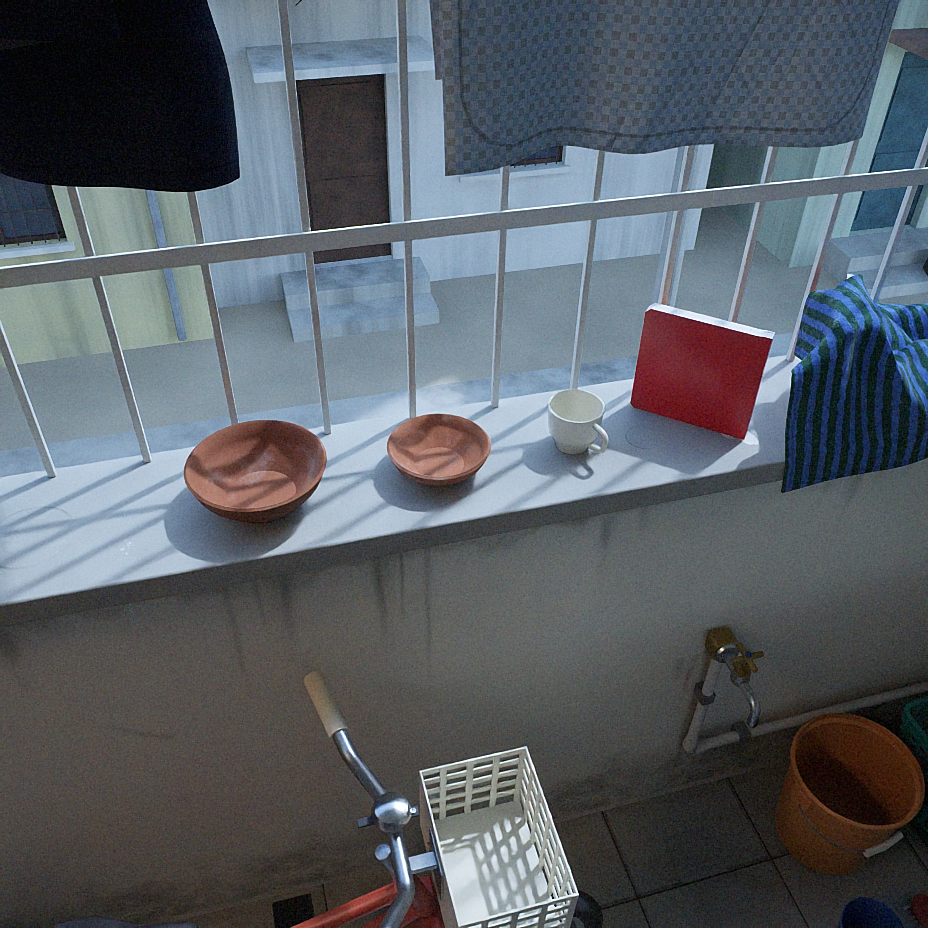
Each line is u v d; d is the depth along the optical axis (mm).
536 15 612
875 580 1612
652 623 1504
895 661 1837
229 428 1188
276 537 1120
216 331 1127
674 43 647
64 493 1176
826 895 1773
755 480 1258
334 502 1171
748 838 1863
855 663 1794
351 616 1285
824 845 1719
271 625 1252
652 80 660
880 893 1776
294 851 1667
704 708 1671
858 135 743
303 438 1188
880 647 1780
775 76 689
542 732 1633
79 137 602
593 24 637
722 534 1400
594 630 1471
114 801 1416
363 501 1173
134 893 1612
